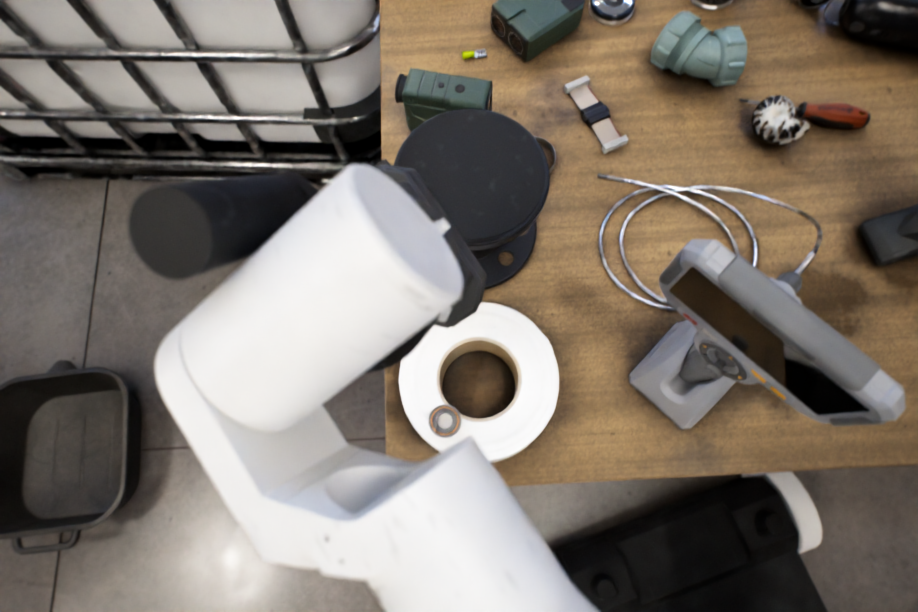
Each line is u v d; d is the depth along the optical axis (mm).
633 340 641
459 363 642
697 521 1209
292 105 1356
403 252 206
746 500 1204
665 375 578
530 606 206
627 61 741
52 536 1439
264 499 223
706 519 1209
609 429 616
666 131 711
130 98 1364
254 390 225
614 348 640
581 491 1417
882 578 1337
